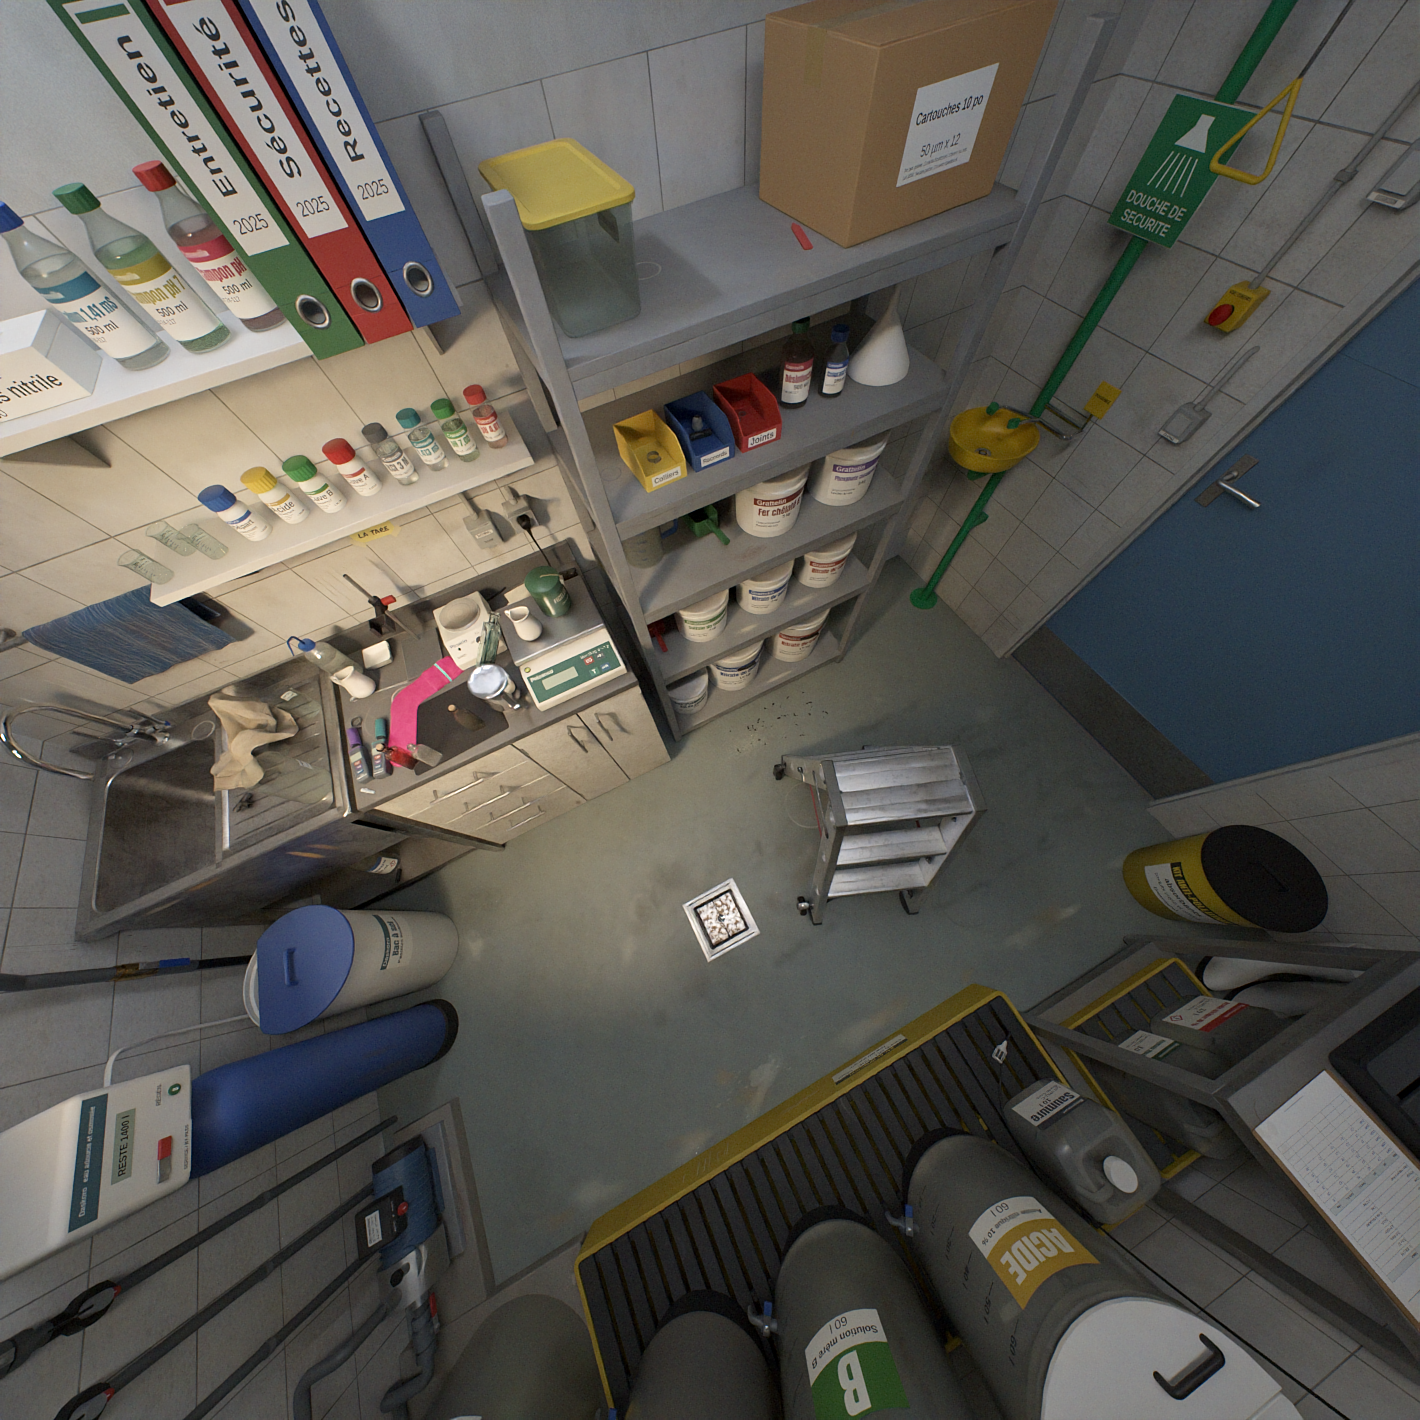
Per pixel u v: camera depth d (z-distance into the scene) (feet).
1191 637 4.930
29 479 2.684
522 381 3.412
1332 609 3.906
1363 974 3.241
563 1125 5.151
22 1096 3.020
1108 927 5.571
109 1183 2.453
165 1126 2.758
